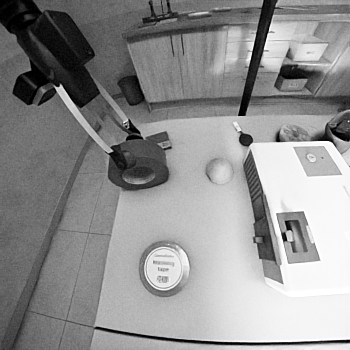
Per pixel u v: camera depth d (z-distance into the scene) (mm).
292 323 198
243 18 884
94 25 1298
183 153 428
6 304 699
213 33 1010
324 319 193
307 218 203
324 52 1177
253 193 292
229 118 488
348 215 194
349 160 344
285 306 212
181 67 1270
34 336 709
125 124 276
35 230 930
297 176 244
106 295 256
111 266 286
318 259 171
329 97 1459
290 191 231
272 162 267
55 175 1140
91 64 1581
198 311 228
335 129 348
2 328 662
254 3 1130
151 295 250
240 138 416
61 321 746
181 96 1560
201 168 394
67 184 1262
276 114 1513
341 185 221
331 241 180
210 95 1535
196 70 1292
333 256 170
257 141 420
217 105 1700
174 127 493
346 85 1255
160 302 242
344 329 181
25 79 148
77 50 136
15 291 753
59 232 1078
